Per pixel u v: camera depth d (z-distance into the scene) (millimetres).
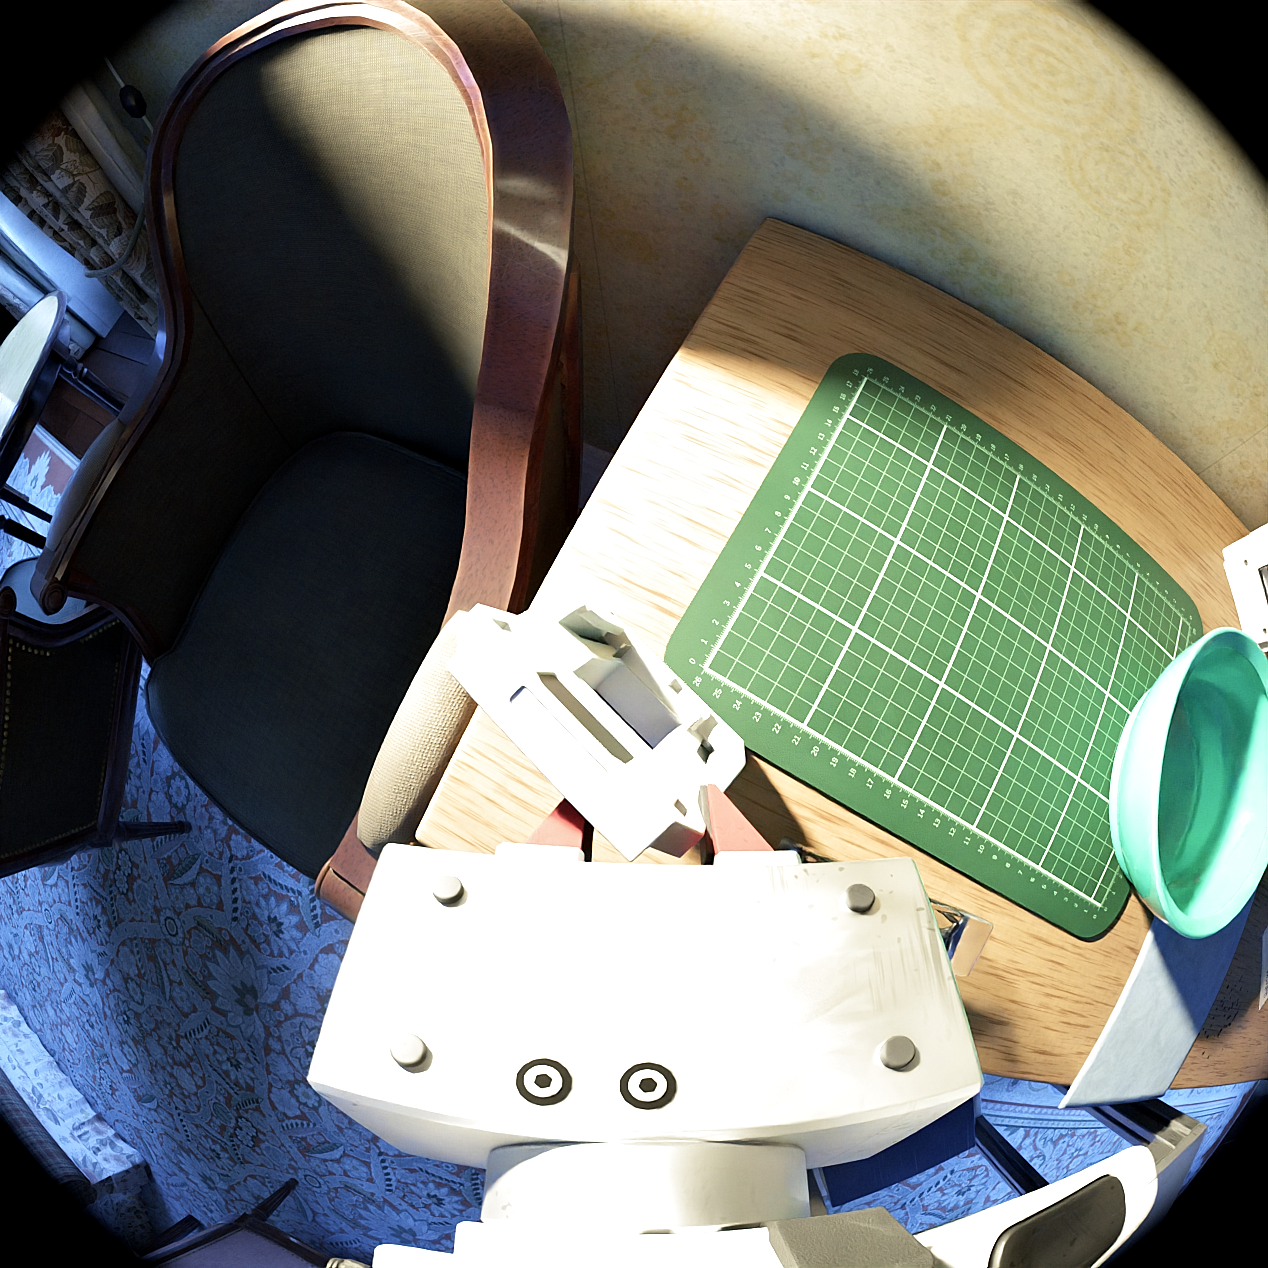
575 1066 73
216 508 653
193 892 988
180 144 268
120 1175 624
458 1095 66
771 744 255
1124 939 222
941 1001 79
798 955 90
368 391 621
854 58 180
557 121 220
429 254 358
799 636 263
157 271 378
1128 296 217
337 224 368
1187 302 182
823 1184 666
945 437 278
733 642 264
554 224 266
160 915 979
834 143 250
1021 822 240
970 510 270
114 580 551
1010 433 280
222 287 448
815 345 294
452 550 641
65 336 704
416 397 591
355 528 643
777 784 254
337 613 618
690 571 274
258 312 494
